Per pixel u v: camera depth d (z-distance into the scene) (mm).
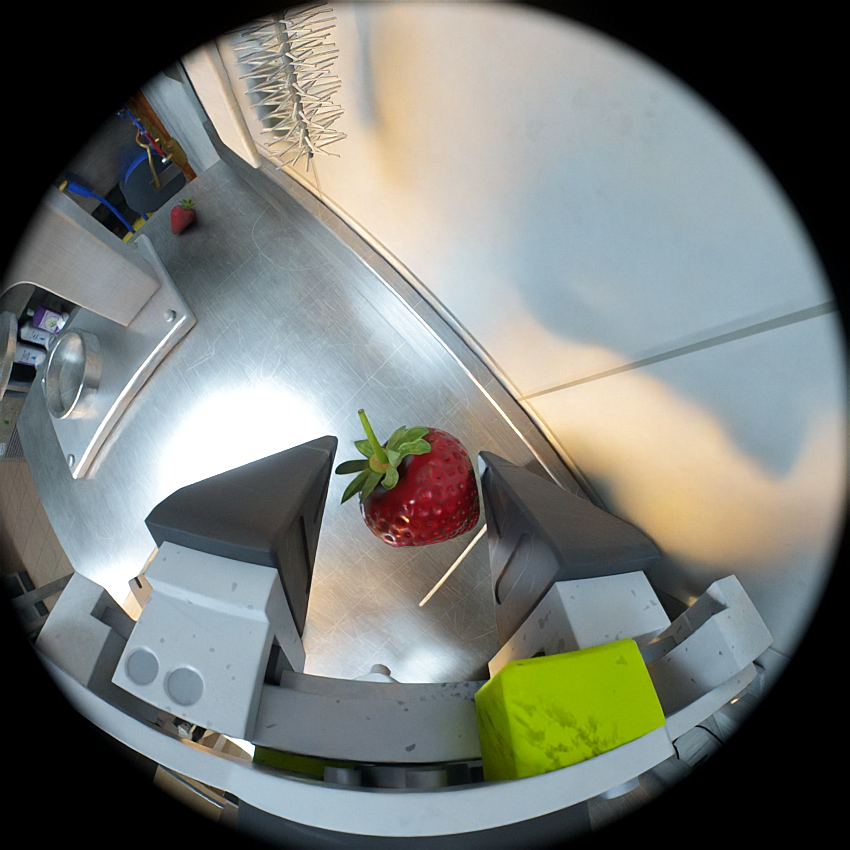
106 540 275
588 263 94
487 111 68
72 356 250
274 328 303
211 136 236
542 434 247
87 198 495
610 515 65
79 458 254
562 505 69
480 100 65
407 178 131
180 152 389
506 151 79
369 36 55
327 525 303
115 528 277
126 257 201
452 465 82
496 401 238
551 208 87
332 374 308
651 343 94
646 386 111
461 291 187
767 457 66
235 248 301
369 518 87
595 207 72
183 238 294
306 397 305
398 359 313
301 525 62
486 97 62
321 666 297
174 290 275
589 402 159
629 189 58
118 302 227
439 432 91
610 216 71
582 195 73
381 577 306
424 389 315
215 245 298
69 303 882
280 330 304
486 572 315
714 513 110
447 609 311
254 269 303
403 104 85
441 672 308
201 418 294
